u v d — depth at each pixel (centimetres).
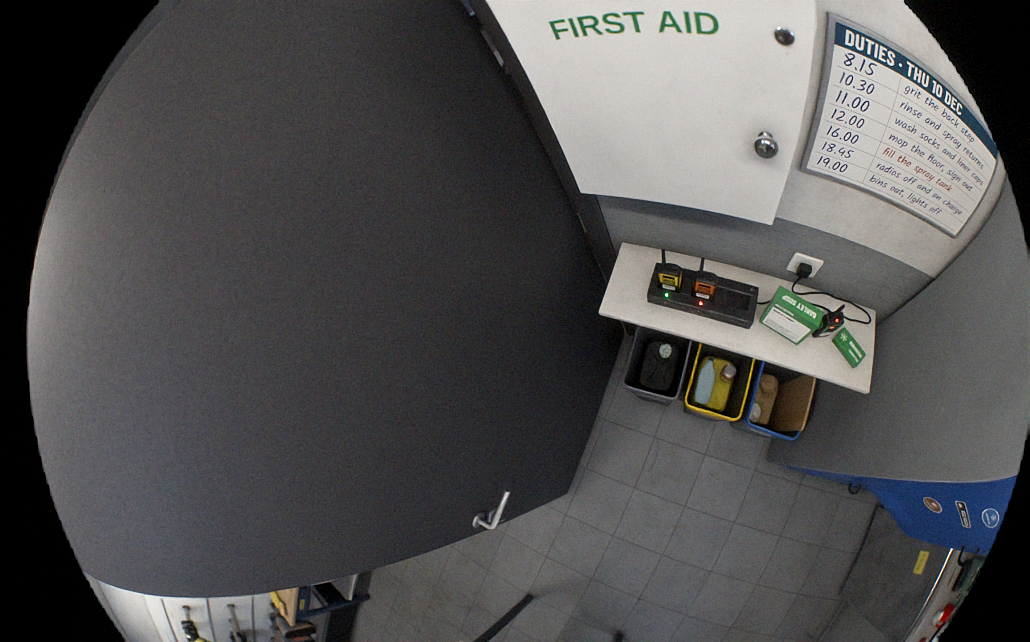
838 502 112.1
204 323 22.6
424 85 37.0
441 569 187.7
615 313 92.2
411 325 50.0
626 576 147.5
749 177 36.7
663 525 150.0
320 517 40.0
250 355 28.2
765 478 135.9
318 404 37.8
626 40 25.5
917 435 33.8
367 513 49.0
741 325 75.7
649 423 170.2
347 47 25.0
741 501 137.5
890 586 52.2
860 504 104.6
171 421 19.8
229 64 14.6
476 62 42.8
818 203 45.9
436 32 34.0
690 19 19.6
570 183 77.8
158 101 9.6
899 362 47.6
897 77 12.3
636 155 43.6
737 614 115.0
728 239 72.9
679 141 37.2
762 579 117.2
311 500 38.3
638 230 88.3
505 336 75.6
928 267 34.8
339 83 26.8
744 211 43.6
